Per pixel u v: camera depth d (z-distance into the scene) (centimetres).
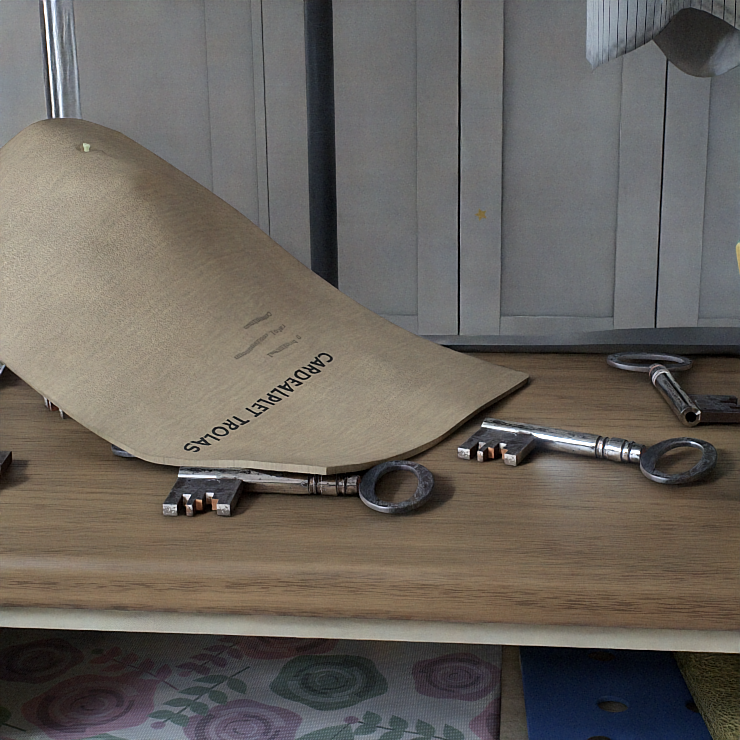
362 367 83.5
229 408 78.1
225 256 86.4
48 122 88.4
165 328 80.7
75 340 78.9
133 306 80.7
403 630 64.4
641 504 68.4
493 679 84.7
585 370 90.0
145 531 66.1
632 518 66.8
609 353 93.6
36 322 79.4
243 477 70.0
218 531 66.0
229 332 82.3
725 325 259.5
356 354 84.7
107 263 81.5
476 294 262.7
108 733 79.3
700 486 70.6
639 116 250.4
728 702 79.0
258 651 88.4
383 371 83.4
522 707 81.6
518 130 254.1
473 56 250.4
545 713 80.2
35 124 87.7
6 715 81.5
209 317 82.3
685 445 74.3
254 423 77.4
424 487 68.9
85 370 77.8
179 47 257.3
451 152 255.6
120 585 63.5
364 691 83.5
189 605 63.4
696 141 250.6
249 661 87.2
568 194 256.4
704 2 98.9
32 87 262.2
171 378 78.8
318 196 126.1
